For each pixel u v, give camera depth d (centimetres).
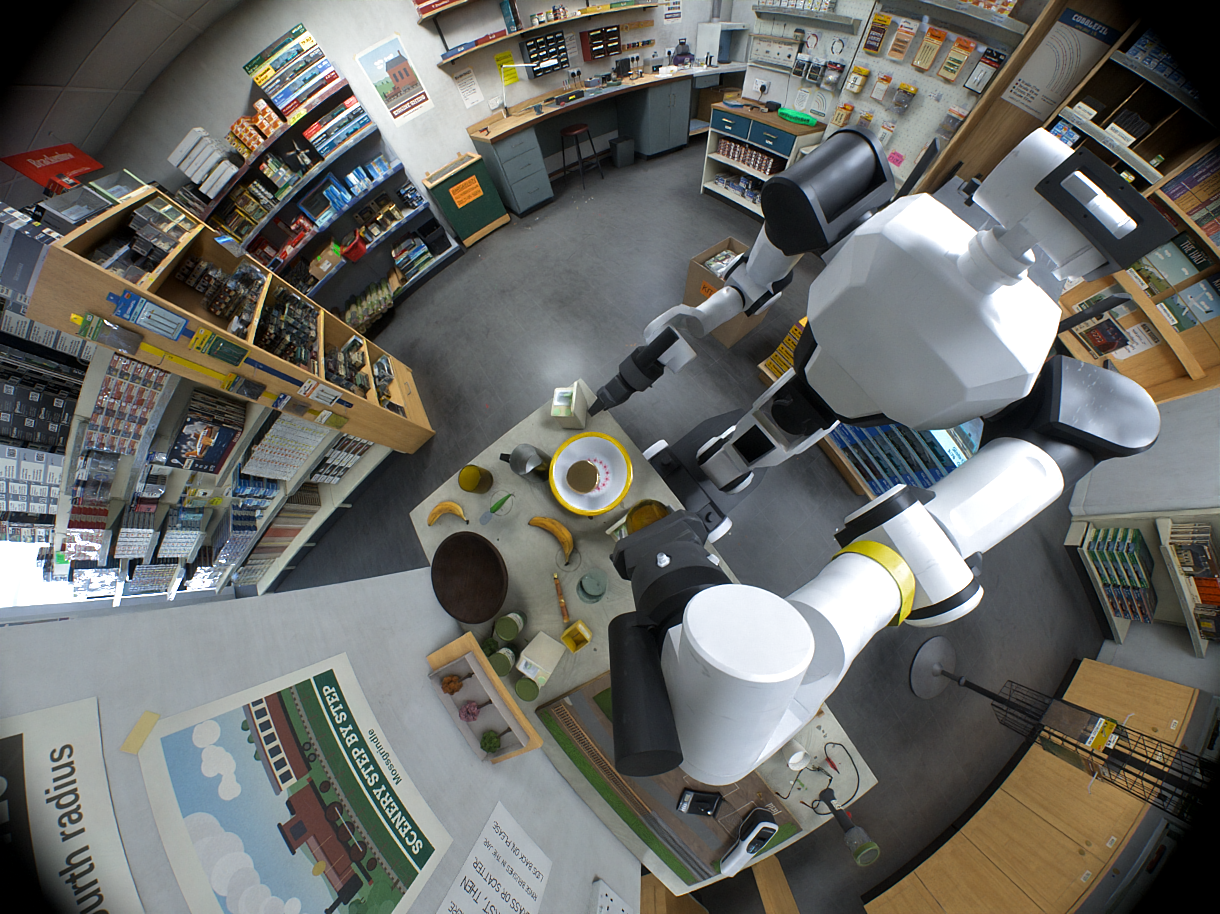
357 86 86.5
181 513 77.6
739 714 8.0
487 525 69.9
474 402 176.5
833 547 118.6
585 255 196.6
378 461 159.3
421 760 30.8
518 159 172.0
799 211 21.5
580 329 176.6
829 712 43.5
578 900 23.9
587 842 37.2
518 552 66.8
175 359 41.2
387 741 29.0
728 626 10.4
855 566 16.2
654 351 48.6
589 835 39.2
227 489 108.1
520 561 66.2
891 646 97.0
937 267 13.4
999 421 16.0
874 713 88.6
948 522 15.0
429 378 190.8
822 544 120.3
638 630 15.7
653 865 37.8
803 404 45.0
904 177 85.7
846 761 38.2
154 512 69.6
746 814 37.8
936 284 13.9
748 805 38.6
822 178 18.1
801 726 10.9
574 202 223.6
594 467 61.1
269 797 11.7
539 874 25.4
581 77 154.4
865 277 18.4
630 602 59.7
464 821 26.8
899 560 15.0
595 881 29.2
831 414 41.7
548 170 232.8
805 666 7.6
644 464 67.1
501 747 40.7
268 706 18.6
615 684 12.3
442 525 72.2
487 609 60.0
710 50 143.7
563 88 158.1
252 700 17.3
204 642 16.1
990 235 9.0
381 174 137.7
